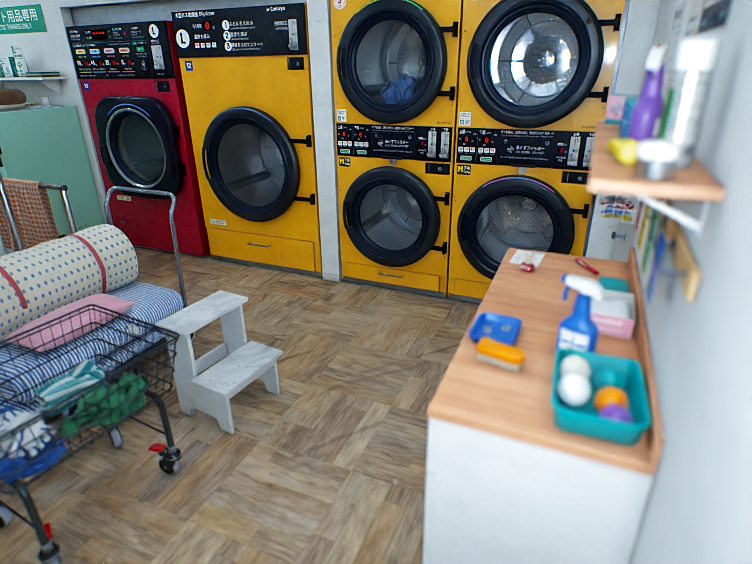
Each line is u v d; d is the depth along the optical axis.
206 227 4.259
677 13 1.692
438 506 1.200
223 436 2.246
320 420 2.335
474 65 2.831
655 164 0.814
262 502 1.905
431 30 2.806
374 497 1.917
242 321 2.453
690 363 0.820
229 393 2.152
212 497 1.931
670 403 0.911
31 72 4.027
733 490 0.557
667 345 1.015
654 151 0.808
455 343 2.948
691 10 1.400
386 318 3.249
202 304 2.363
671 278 1.084
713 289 0.758
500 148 2.944
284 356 2.850
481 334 1.369
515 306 1.527
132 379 1.829
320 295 3.587
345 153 3.368
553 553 1.110
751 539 0.492
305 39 3.180
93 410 1.706
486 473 1.101
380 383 2.595
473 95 2.861
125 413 1.773
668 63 1.715
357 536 1.761
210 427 2.303
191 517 1.847
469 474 1.122
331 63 3.195
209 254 4.374
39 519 1.542
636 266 1.647
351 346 2.937
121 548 1.733
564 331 1.245
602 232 2.894
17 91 3.862
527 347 1.309
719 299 0.720
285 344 2.971
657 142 0.813
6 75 4.221
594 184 0.845
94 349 2.298
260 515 1.850
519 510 1.103
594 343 1.221
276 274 3.958
